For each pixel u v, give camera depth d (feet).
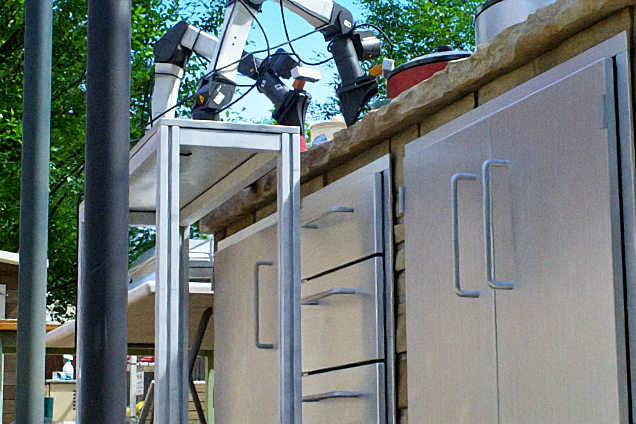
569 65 7.323
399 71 10.727
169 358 9.660
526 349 7.473
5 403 51.781
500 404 7.715
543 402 7.279
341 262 10.050
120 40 5.204
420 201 8.831
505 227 7.760
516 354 7.573
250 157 10.949
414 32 59.666
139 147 10.574
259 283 11.784
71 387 40.512
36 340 3.664
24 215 3.718
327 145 10.426
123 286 5.079
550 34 7.371
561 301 7.158
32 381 3.642
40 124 3.756
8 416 51.744
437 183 8.610
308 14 11.360
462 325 8.197
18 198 58.708
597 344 6.821
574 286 7.047
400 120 9.174
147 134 10.297
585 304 6.941
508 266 7.706
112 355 5.007
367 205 9.645
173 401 9.598
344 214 10.040
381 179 9.580
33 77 3.773
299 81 12.043
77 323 12.941
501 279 7.774
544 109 7.417
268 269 11.580
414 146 9.114
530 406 7.404
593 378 6.840
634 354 6.633
